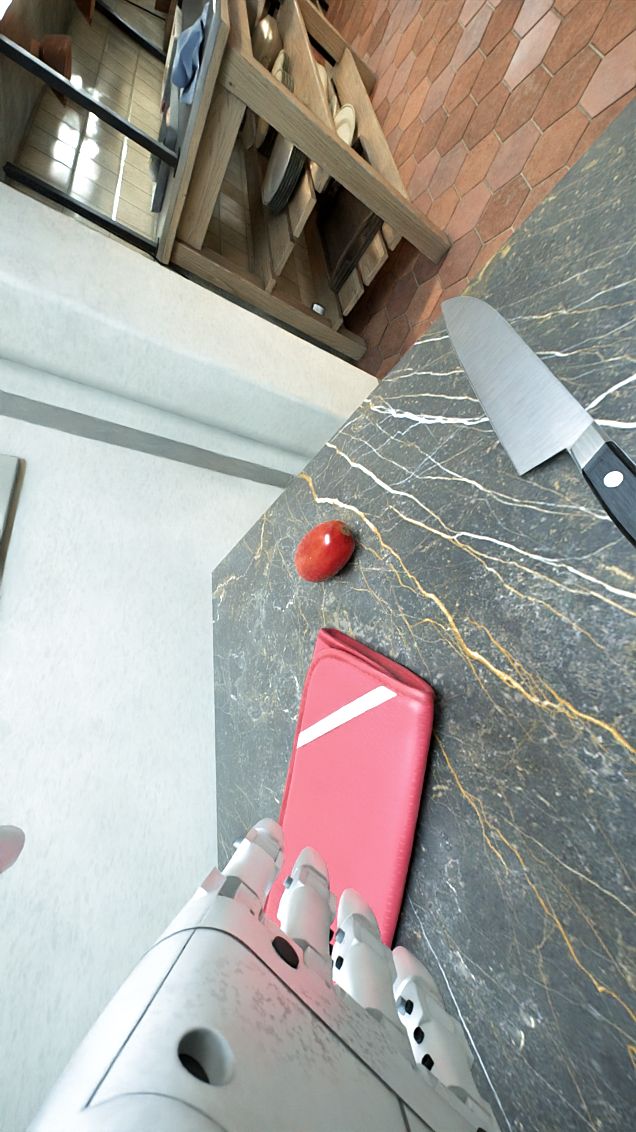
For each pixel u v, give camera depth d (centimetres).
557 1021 19.6
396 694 27.1
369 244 146.3
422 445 32.5
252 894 9.0
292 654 46.0
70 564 80.4
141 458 99.5
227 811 55.7
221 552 101.6
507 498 25.5
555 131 109.4
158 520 95.3
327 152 111.0
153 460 101.2
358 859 28.4
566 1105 18.9
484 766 24.5
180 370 98.2
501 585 25.1
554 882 20.5
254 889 9.2
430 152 153.5
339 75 186.7
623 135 22.3
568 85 107.8
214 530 103.1
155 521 94.7
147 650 82.1
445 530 29.4
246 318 112.7
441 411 31.2
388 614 33.4
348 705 30.8
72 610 77.3
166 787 74.3
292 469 129.5
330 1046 5.1
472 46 141.3
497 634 24.9
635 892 17.8
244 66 94.8
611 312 21.6
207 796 77.5
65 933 59.5
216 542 102.0
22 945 56.7
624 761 18.7
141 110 166.2
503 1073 21.4
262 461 123.2
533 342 25.3
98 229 123.4
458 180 138.8
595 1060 18.2
